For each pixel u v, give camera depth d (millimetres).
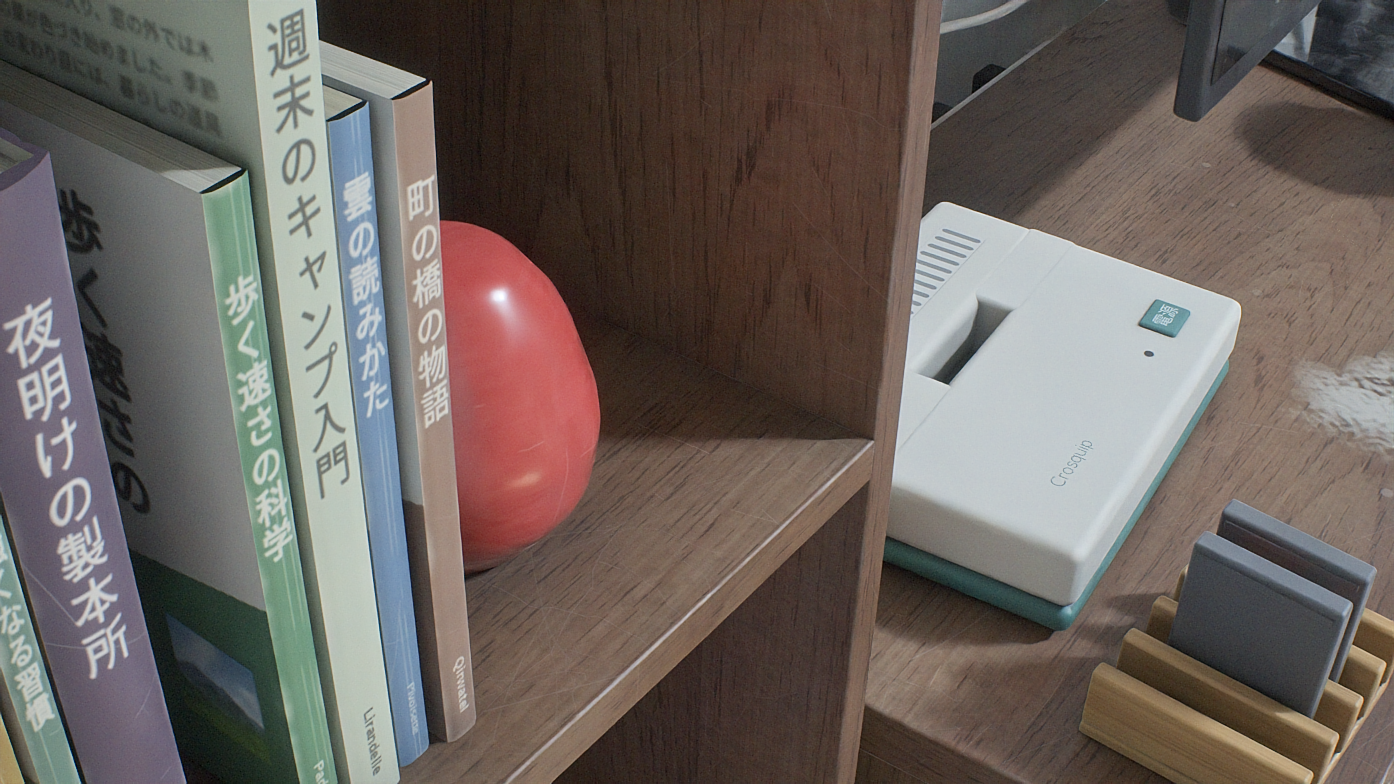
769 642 627
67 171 334
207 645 393
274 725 391
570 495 480
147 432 362
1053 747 652
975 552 697
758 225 538
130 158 319
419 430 385
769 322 554
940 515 697
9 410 285
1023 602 697
